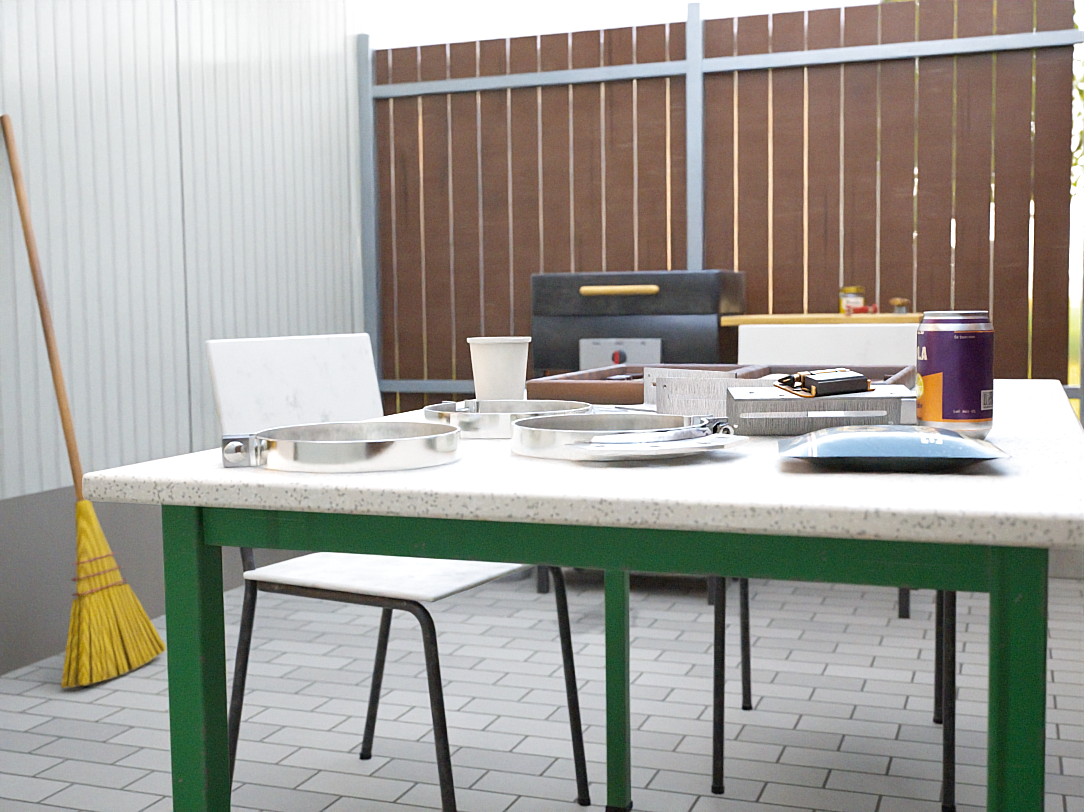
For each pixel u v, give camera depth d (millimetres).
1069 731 2572
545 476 953
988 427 1137
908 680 2930
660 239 4378
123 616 3083
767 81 4213
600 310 3708
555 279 3748
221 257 3901
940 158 4046
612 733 2179
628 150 4392
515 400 1386
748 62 4199
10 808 2252
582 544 920
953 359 1125
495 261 4593
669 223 4363
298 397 2214
